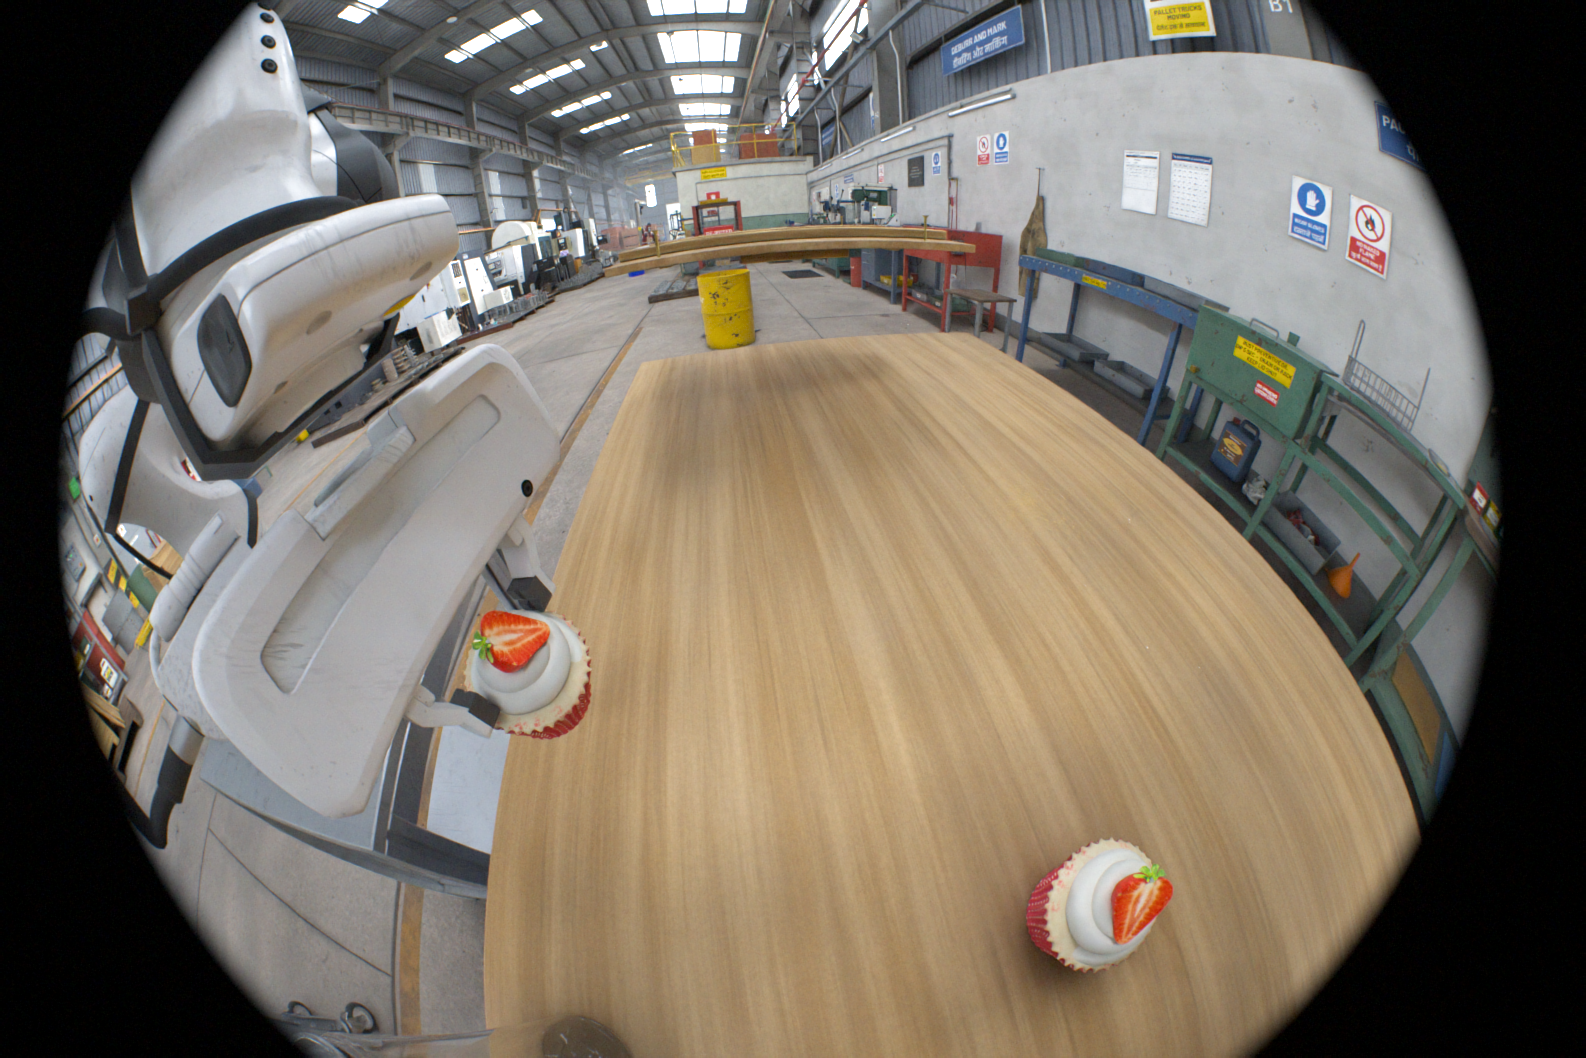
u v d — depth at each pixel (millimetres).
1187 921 75
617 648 281
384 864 329
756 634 287
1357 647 406
